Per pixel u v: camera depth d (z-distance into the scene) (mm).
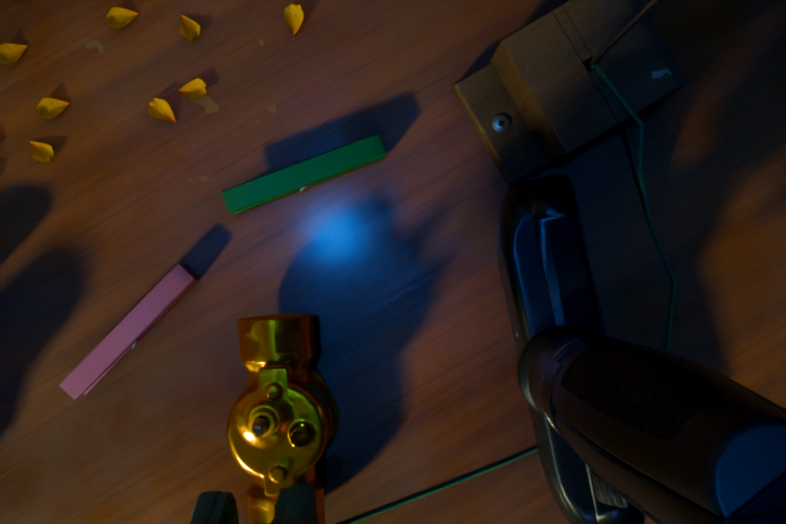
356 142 343
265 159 356
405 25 358
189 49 355
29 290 353
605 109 315
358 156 343
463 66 358
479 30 358
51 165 354
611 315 360
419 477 357
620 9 316
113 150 354
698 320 361
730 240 361
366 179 357
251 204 342
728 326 361
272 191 342
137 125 355
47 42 354
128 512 354
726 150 361
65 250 354
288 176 342
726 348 361
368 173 357
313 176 342
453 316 358
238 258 356
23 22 353
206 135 355
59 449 353
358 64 357
